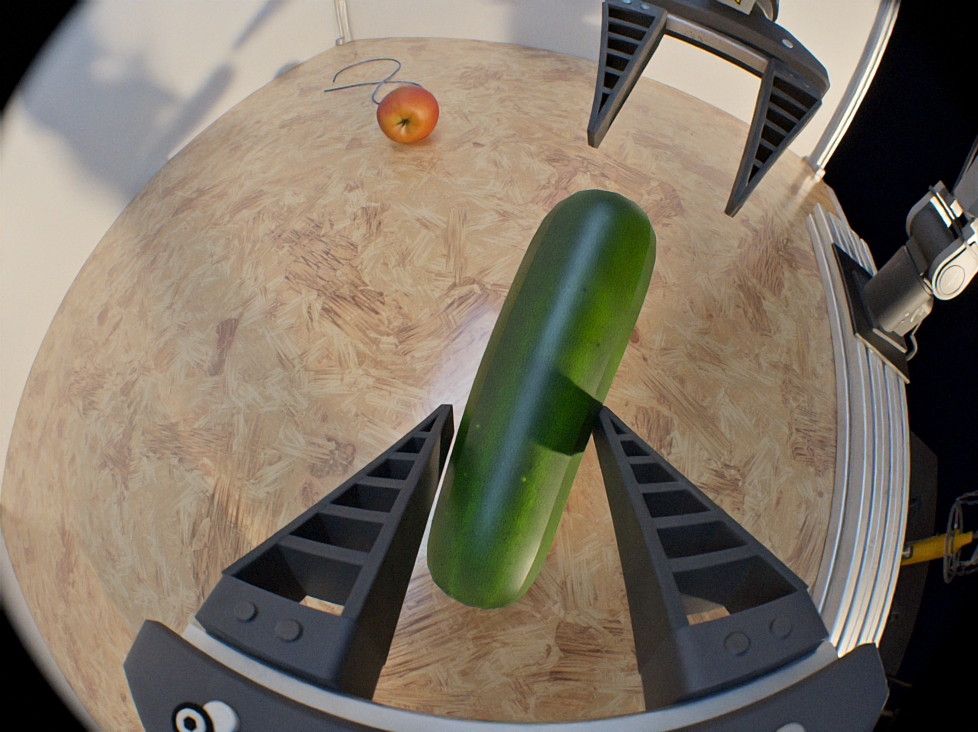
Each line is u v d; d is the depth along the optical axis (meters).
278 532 0.059
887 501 0.153
